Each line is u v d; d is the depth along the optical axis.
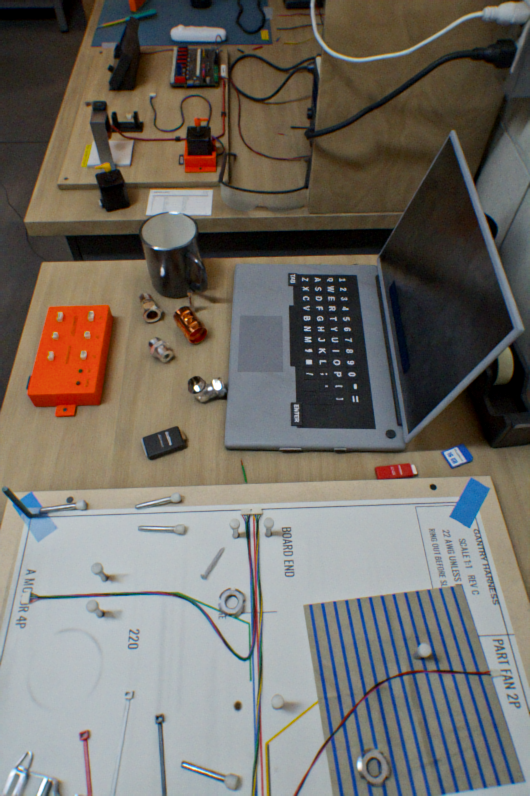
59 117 1.083
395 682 0.499
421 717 0.483
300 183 0.962
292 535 0.578
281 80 1.172
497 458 0.652
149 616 0.531
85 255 0.989
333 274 0.810
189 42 1.268
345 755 0.467
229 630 0.524
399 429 0.657
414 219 0.706
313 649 0.514
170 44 1.262
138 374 0.721
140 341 0.754
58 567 0.558
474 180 0.894
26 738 0.473
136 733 0.476
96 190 0.948
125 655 0.511
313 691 0.495
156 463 0.646
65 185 0.941
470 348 0.534
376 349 0.728
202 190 0.949
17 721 0.481
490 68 0.731
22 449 0.656
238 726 0.479
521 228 0.748
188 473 0.639
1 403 1.721
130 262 0.844
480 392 0.671
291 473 0.640
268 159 1.004
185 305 0.793
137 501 0.600
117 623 0.527
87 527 0.582
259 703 0.487
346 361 0.715
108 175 0.882
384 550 0.570
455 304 0.574
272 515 0.591
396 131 0.799
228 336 0.759
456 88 0.751
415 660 0.509
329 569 0.558
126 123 1.041
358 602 0.539
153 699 0.491
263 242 0.980
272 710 0.486
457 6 0.668
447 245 0.611
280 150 1.021
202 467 0.644
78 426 0.675
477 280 0.541
